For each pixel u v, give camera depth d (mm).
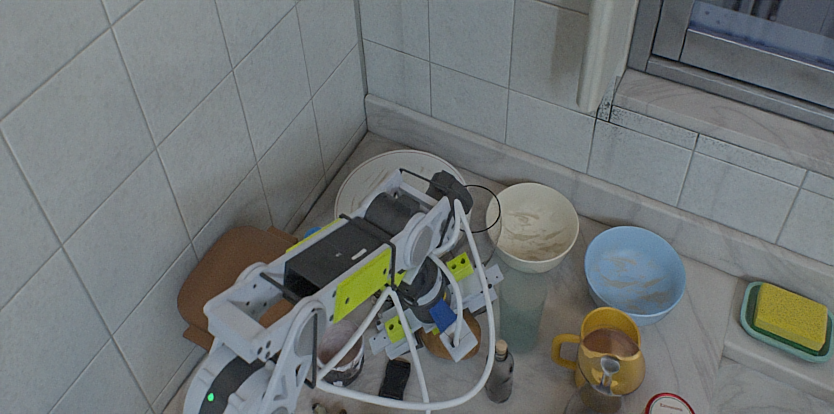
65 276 765
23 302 722
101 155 763
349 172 1261
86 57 709
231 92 934
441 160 1216
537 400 972
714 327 1032
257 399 587
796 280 1030
